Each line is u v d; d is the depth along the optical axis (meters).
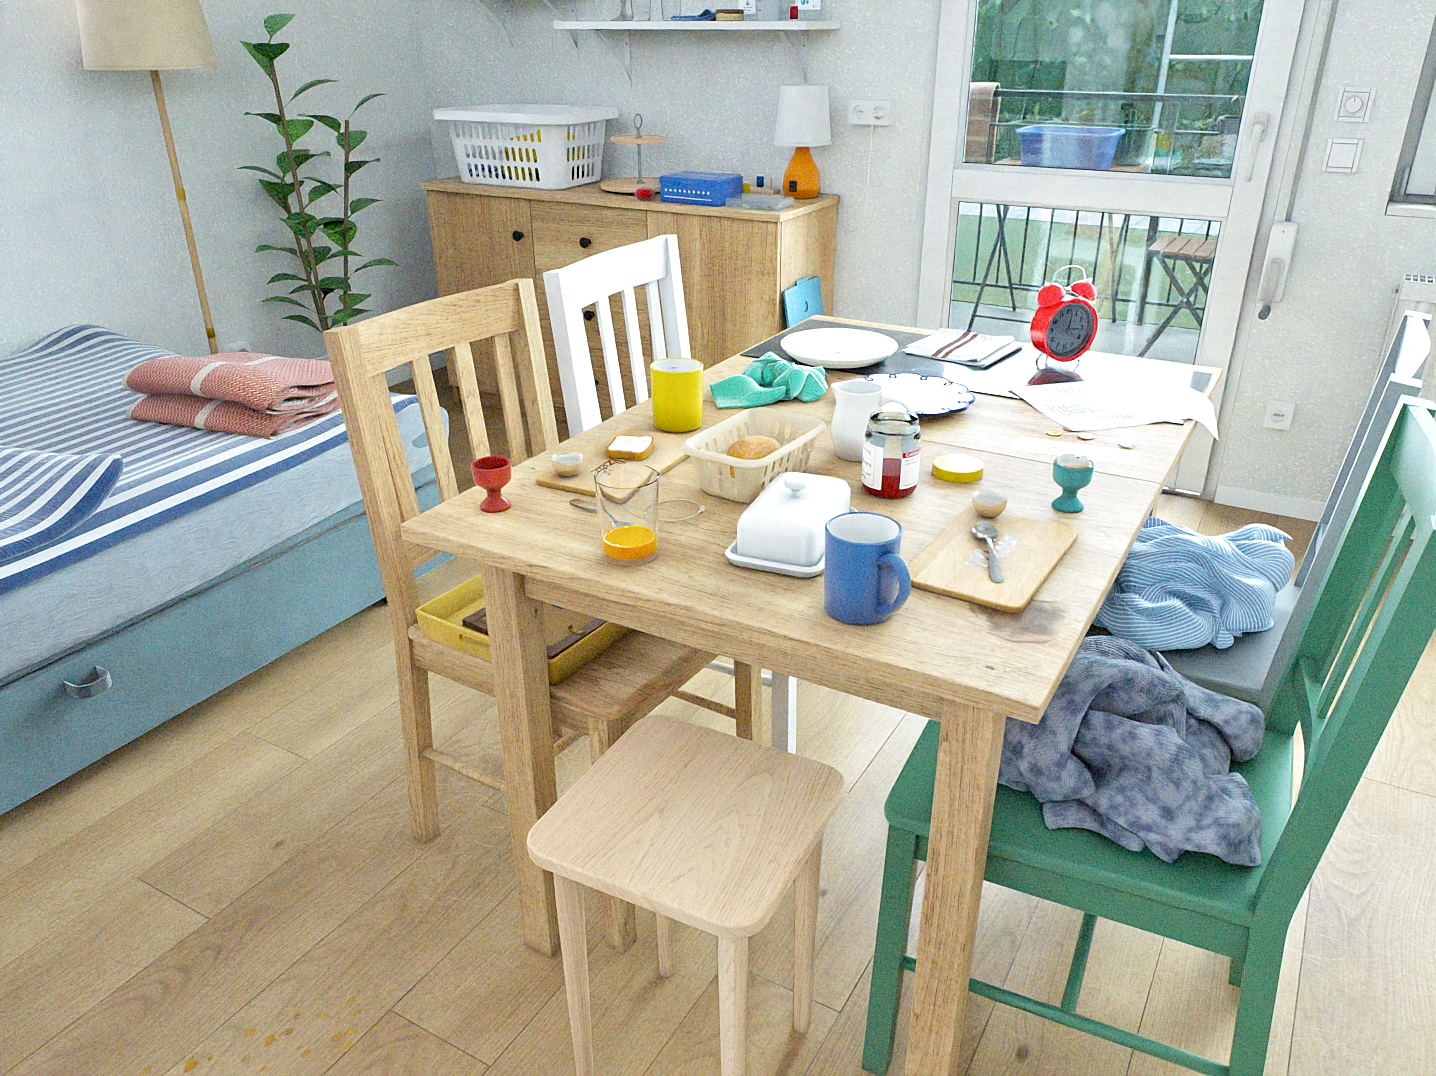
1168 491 3.300
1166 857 1.222
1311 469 3.074
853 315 3.599
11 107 2.903
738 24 3.164
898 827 1.303
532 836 1.281
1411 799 2.015
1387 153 2.705
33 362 2.897
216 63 3.029
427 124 4.173
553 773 1.573
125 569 1.991
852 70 3.290
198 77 3.337
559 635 1.648
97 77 3.078
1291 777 1.361
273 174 3.341
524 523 1.348
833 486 1.299
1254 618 1.616
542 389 1.882
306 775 2.093
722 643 1.275
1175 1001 1.606
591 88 3.765
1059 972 1.655
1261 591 1.615
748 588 1.193
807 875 1.421
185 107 3.322
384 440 1.645
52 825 1.967
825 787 1.360
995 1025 1.569
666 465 1.496
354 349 1.547
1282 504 3.142
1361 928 1.732
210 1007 1.604
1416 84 2.624
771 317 3.270
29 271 3.033
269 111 3.573
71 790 2.056
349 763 2.126
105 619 1.974
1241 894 1.179
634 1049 1.536
